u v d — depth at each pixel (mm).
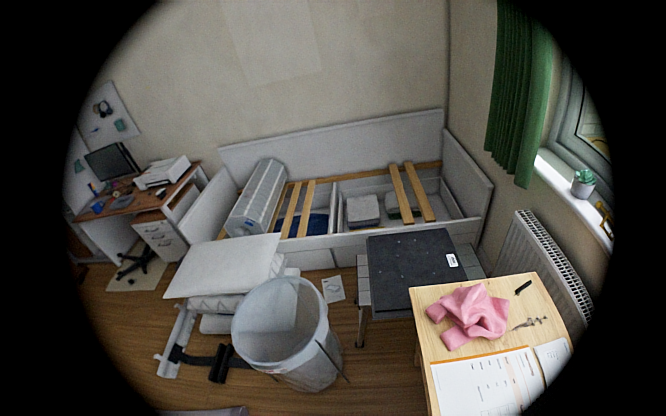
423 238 1219
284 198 2379
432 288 824
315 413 1154
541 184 923
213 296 1342
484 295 719
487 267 1520
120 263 2385
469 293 702
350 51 1668
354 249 1707
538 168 892
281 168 2179
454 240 1619
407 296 996
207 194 1965
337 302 1651
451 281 1006
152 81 1790
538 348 589
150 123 2032
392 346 1358
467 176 1625
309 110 1958
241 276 1230
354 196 2329
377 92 1851
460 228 1544
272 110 1964
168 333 1667
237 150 2163
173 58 1684
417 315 762
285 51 1675
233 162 2245
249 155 2194
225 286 1218
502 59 882
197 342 1581
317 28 1574
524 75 755
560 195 776
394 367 1267
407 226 1562
